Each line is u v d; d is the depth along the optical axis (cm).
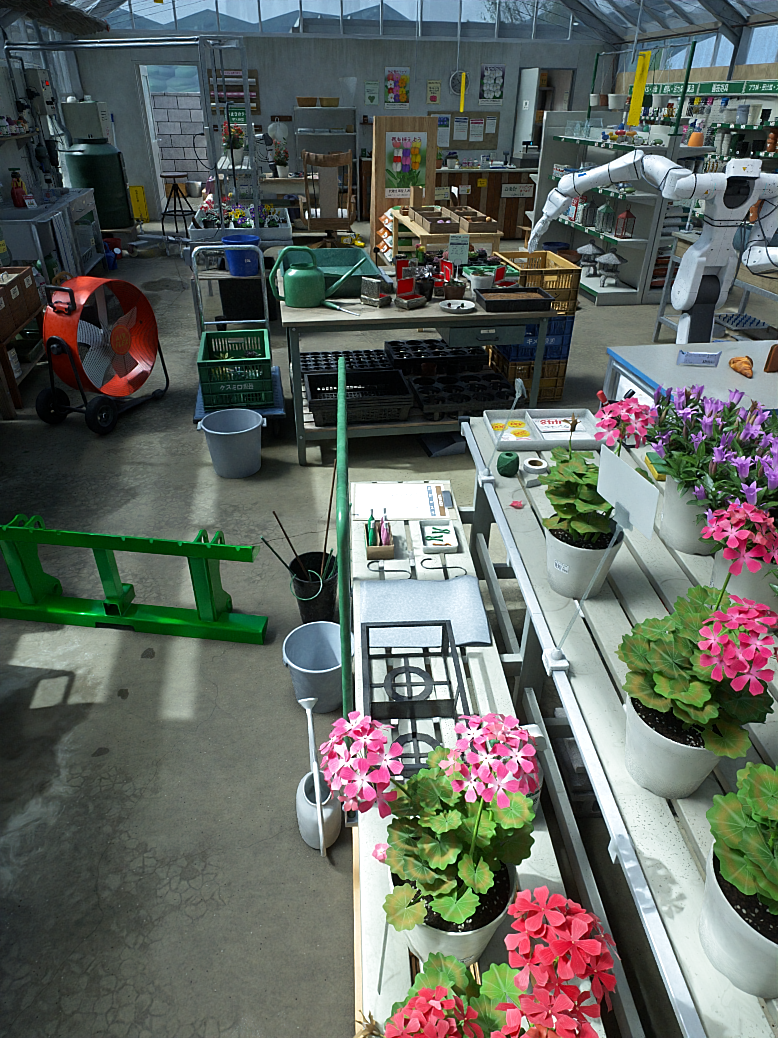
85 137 789.9
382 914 103.2
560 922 56.9
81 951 147.0
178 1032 134.4
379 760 78.8
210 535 286.6
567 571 129.5
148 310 397.4
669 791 94.2
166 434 371.6
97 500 310.4
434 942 88.7
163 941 148.9
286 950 147.5
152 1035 134.0
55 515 299.0
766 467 117.9
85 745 193.5
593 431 200.0
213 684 214.0
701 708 81.4
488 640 154.0
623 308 605.3
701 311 304.8
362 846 112.6
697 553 147.2
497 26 951.5
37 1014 136.8
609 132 598.7
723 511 83.7
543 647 119.8
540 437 190.7
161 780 183.8
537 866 109.9
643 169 293.2
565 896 105.8
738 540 79.8
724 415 141.3
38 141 696.7
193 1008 138.0
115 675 216.9
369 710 125.4
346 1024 135.9
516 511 161.6
